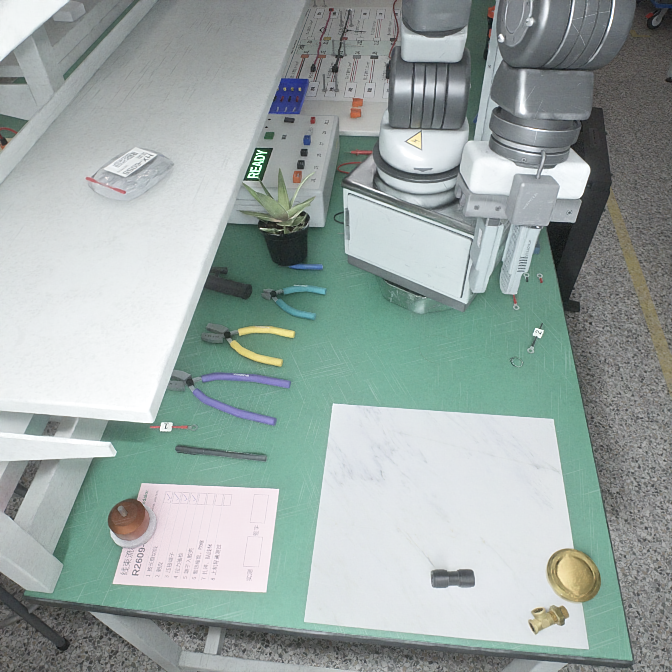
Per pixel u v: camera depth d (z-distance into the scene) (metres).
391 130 0.872
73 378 0.461
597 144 1.856
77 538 0.801
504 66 0.423
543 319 1.049
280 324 1.059
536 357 0.992
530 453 0.867
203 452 0.879
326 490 0.837
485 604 0.727
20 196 0.632
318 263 1.167
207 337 1.029
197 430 0.914
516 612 0.719
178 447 0.884
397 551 0.776
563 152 0.438
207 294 1.117
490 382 0.960
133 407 0.441
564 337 1.020
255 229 1.245
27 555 0.691
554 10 0.364
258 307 1.090
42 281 0.538
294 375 0.981
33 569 0.704
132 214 0.603
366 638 0.710
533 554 0.767
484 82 0.894
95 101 0.775
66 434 0.799
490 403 0.932
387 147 0.885
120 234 0.581
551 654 0.690
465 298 0.961
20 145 0.679
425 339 1.026
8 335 0.494
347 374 0.979
